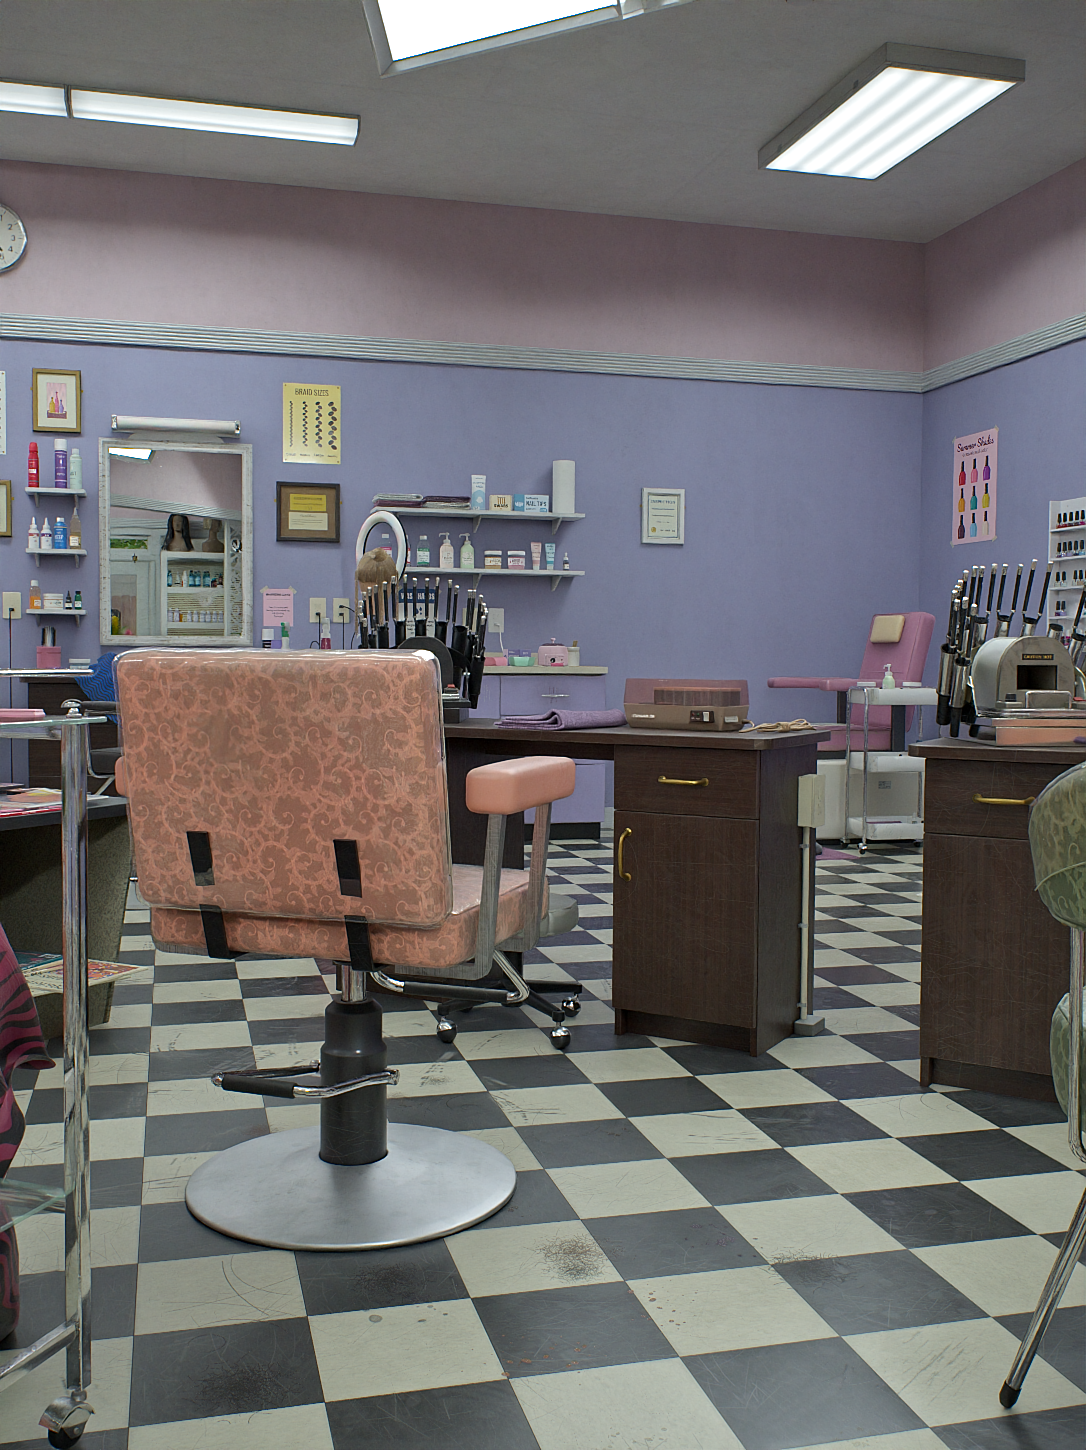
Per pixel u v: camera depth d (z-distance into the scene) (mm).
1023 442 7089
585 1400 1763
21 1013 1820
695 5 5098
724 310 7708
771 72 5677
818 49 5459
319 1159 2443
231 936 2290
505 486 7439
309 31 5334
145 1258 2167
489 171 6863
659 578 7682
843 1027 3551
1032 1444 1672
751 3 5079
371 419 7243
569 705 7046
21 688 6867
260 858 2200
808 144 6247
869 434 7963
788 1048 3357
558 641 7551
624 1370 1838
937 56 5442
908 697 6614
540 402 7467
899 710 7120
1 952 1777
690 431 7689
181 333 6966
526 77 5744
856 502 7962
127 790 2383
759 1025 3285
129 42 5441
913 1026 3566
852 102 5771
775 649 7875
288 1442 1665
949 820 2994
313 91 5902
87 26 5305
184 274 6975
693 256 7648
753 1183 2494
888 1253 2205
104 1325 1951
